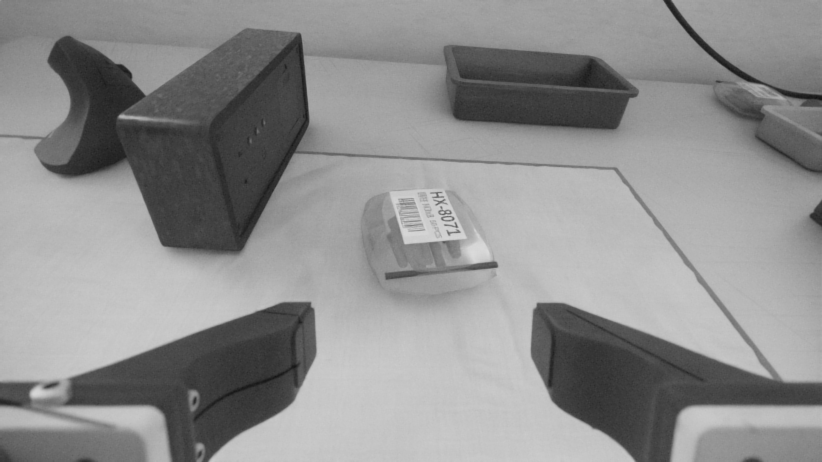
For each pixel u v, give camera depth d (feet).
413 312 0.709
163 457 0.174
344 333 0.664
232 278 0.735
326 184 0.993
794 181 1.216
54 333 0.620
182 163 0.656
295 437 0.533
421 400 0.586
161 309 0.670
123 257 0.752
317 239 0.835
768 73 2.056
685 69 2.025
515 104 1.323
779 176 1.233
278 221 0.869
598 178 1.127
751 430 0.165
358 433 0.543
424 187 1.018
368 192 0.981
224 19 1.797
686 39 1.939
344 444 0.531
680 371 0.270
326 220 0.885
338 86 1.498
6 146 1.004
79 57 0.907
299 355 0.362
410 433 0.549
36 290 0.679
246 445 0.520
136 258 0.753
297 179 0.999
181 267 0.745
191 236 0.744
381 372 0.615
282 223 0.865
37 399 0.171
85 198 0.875
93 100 0.943
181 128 0.626
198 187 0.682
